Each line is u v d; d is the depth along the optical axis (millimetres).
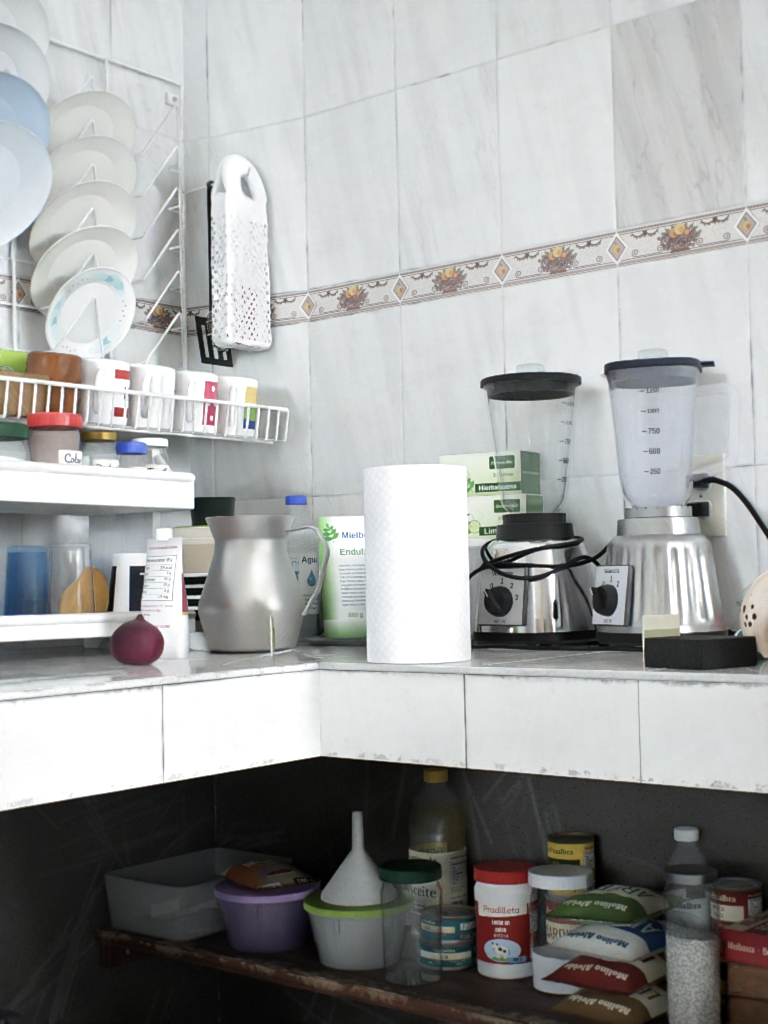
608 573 1844
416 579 1631
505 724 1512
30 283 2275
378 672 1624
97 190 2245
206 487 2512
